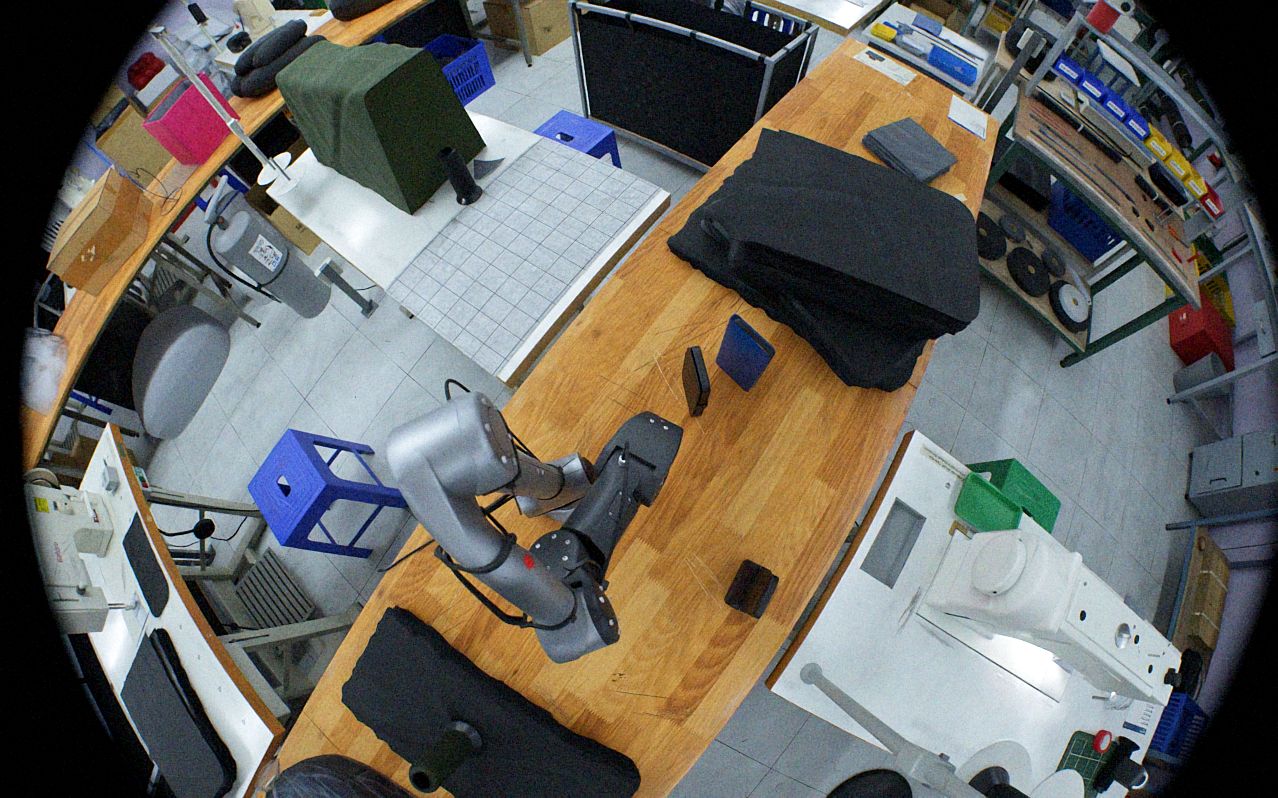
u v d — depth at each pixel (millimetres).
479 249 859
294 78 695
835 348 696
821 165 679
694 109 1501
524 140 961
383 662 568
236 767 514
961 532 700
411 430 254
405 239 874
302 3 2734
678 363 786
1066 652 435
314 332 1648
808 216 642
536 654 641
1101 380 1614
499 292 827
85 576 473
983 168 982
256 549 1363
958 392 1582
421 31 1971
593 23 1329
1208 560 1075
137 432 1492
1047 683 594
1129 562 1341
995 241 1580
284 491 1179
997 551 494
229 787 486
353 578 1356
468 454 250
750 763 1195
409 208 869
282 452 1040
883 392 774
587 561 424
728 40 1473
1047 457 1500
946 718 593
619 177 915
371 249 869
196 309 1467
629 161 1903
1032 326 1687
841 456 739
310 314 1641
